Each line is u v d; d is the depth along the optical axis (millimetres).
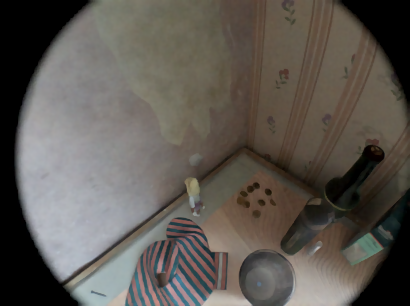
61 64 176
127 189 347
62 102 198
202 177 524
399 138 255
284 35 316
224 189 464
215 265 337
